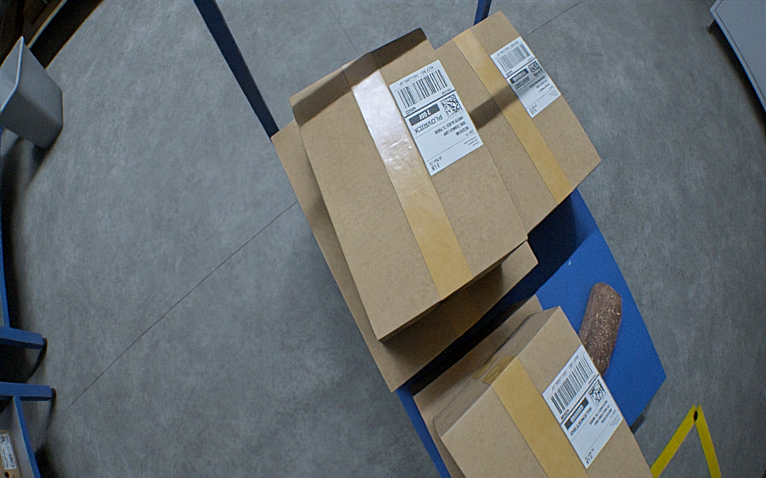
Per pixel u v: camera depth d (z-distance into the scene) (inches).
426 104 20.15
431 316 23.28
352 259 18.55
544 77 28.39
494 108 27.89
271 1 48.35
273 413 37.00
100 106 46.56
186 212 42.02
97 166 44.23
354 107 20.31
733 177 40.86
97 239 41.80
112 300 39.94
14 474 24.35
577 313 30.89
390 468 35.56
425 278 18.24
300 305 39.36
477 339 26.56
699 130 42.59
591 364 18.42
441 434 18.42
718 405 34.11
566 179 26.49
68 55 50.20
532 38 45.71
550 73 44.50
